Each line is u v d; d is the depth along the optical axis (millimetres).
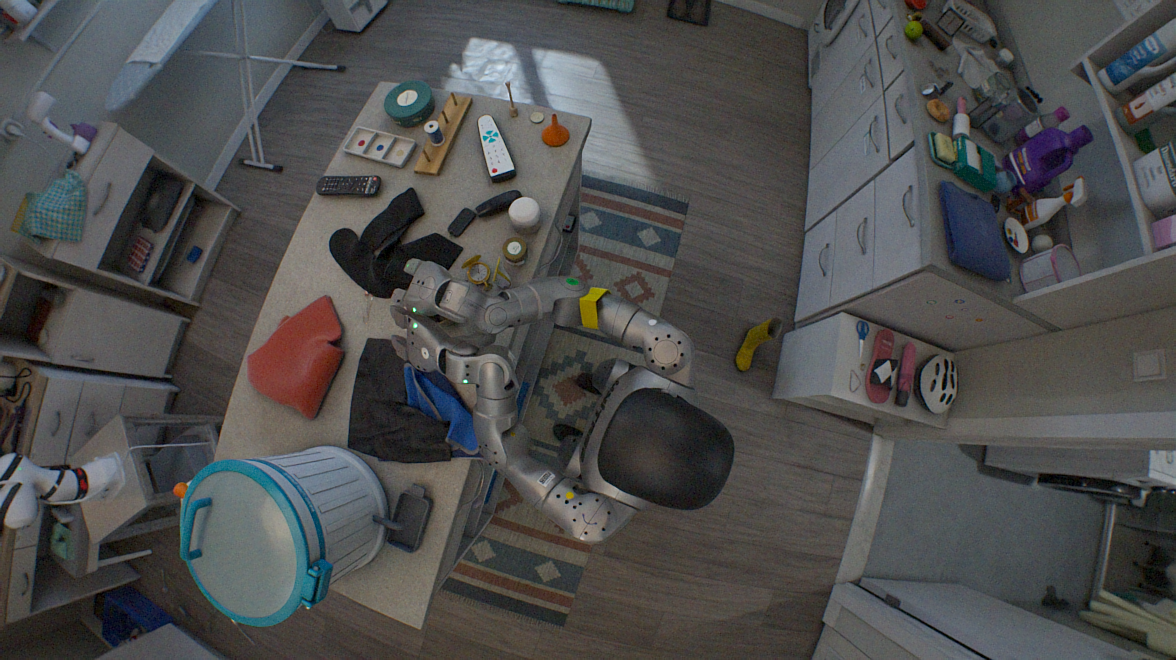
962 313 981
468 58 2073
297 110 2010
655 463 347
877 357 1213
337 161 881
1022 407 891
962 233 803
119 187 1109
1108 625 933
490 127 875
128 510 942
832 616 1372
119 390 1253
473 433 728
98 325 1167
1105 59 553
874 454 1589
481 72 2045
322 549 479
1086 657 590
